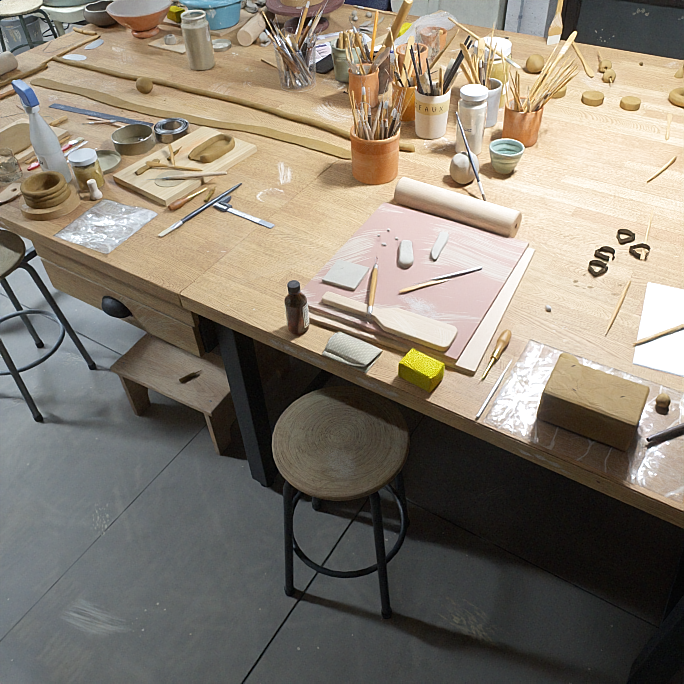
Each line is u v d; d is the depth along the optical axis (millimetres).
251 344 1570
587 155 1719
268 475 1910
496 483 1944
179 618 1698
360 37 2029
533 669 1573
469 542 1814
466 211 1475
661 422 1094
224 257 1472
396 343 1240
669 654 1337
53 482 2015
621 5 3177
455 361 1195
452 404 1142
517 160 1633
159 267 1456
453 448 2040
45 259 1678
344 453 1380
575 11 3286
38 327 2526
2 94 2130
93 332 2492
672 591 1522
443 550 1800
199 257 1476
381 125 1557
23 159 1826
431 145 1792
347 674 1583
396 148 1620
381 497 1927
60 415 2206
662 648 1337
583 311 1295
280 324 1307
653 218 1506
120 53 2368
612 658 1583
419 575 1752
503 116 1894
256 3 2612
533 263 1409
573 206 1555
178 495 1962
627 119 1849
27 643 1670
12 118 2026
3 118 2029
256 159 1779
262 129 1889
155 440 2113
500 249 1416
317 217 1569
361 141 1585
